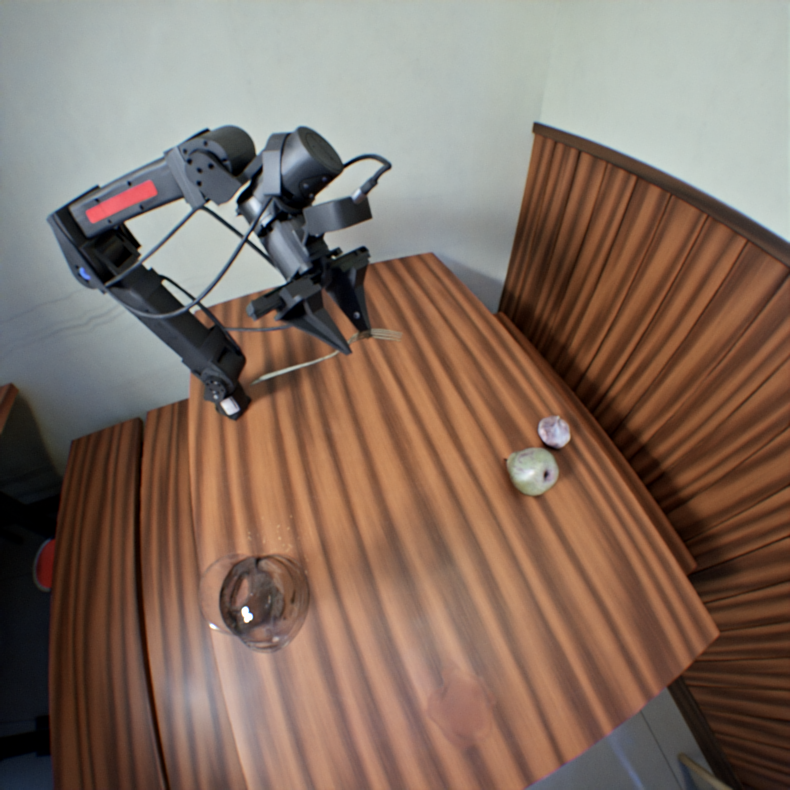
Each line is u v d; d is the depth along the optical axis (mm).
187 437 924
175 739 449
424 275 892
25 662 758
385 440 580
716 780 457
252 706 323
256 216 286
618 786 598
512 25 549
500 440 576
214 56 449
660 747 647
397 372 675
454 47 570
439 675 355
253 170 272
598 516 480
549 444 547
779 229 358
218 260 787
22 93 334
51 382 786
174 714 481
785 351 401
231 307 825
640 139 535
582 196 744
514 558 450
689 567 649
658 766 611
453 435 584
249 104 546
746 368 483
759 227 378
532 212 943
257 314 297
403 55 562
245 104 543
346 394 642
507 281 1199
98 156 486
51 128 402
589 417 955
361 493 521
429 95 650
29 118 369
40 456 946
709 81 354
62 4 273
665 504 752
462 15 515
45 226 520
